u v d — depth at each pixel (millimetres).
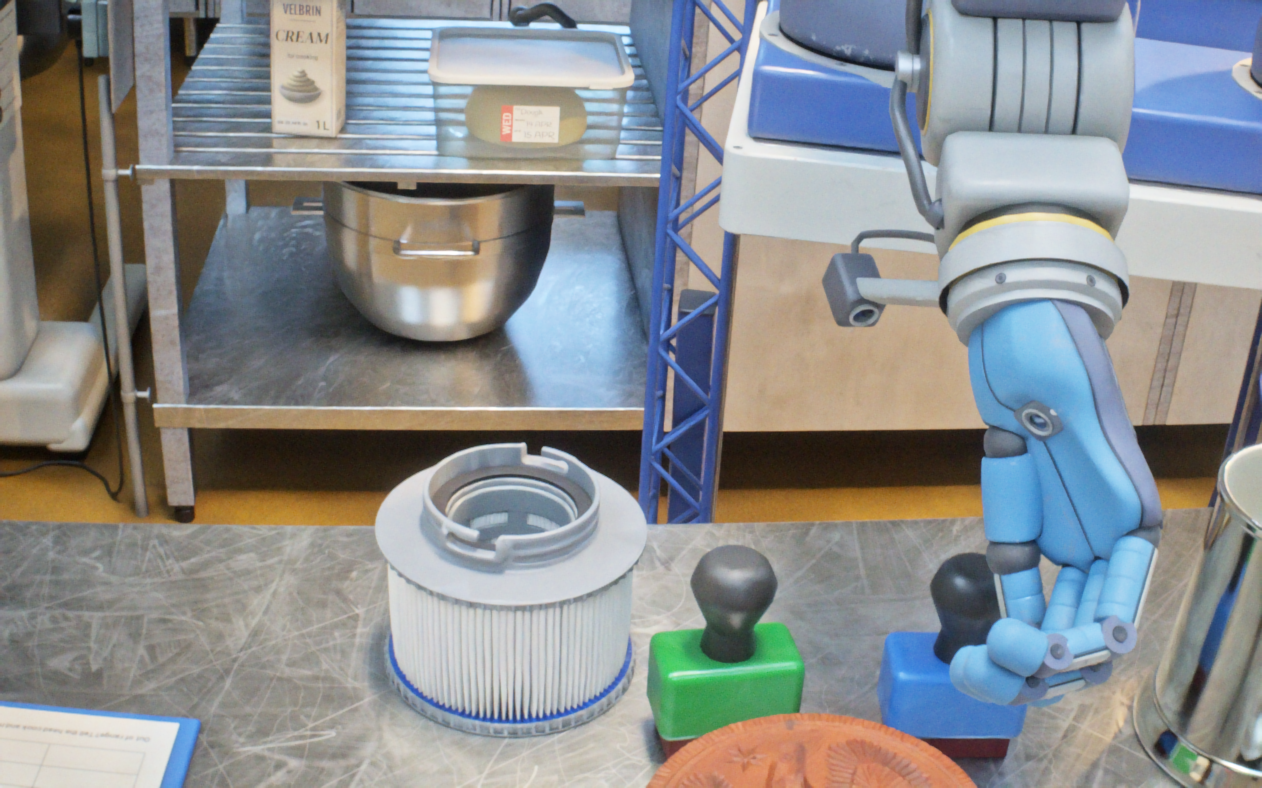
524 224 2190
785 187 785
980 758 602
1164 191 792
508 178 1995
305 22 1976
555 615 572
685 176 2046
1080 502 505
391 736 576
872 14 783
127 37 1912
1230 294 2294
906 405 2261
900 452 2538
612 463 2413
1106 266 509
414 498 612
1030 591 518
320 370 2171
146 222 1921
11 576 630
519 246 2194
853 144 796
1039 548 523
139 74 1841
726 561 563
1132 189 789
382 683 604
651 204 2354
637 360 2307
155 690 578
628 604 613
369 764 559
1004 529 518
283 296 2375
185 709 571
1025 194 518
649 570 700
